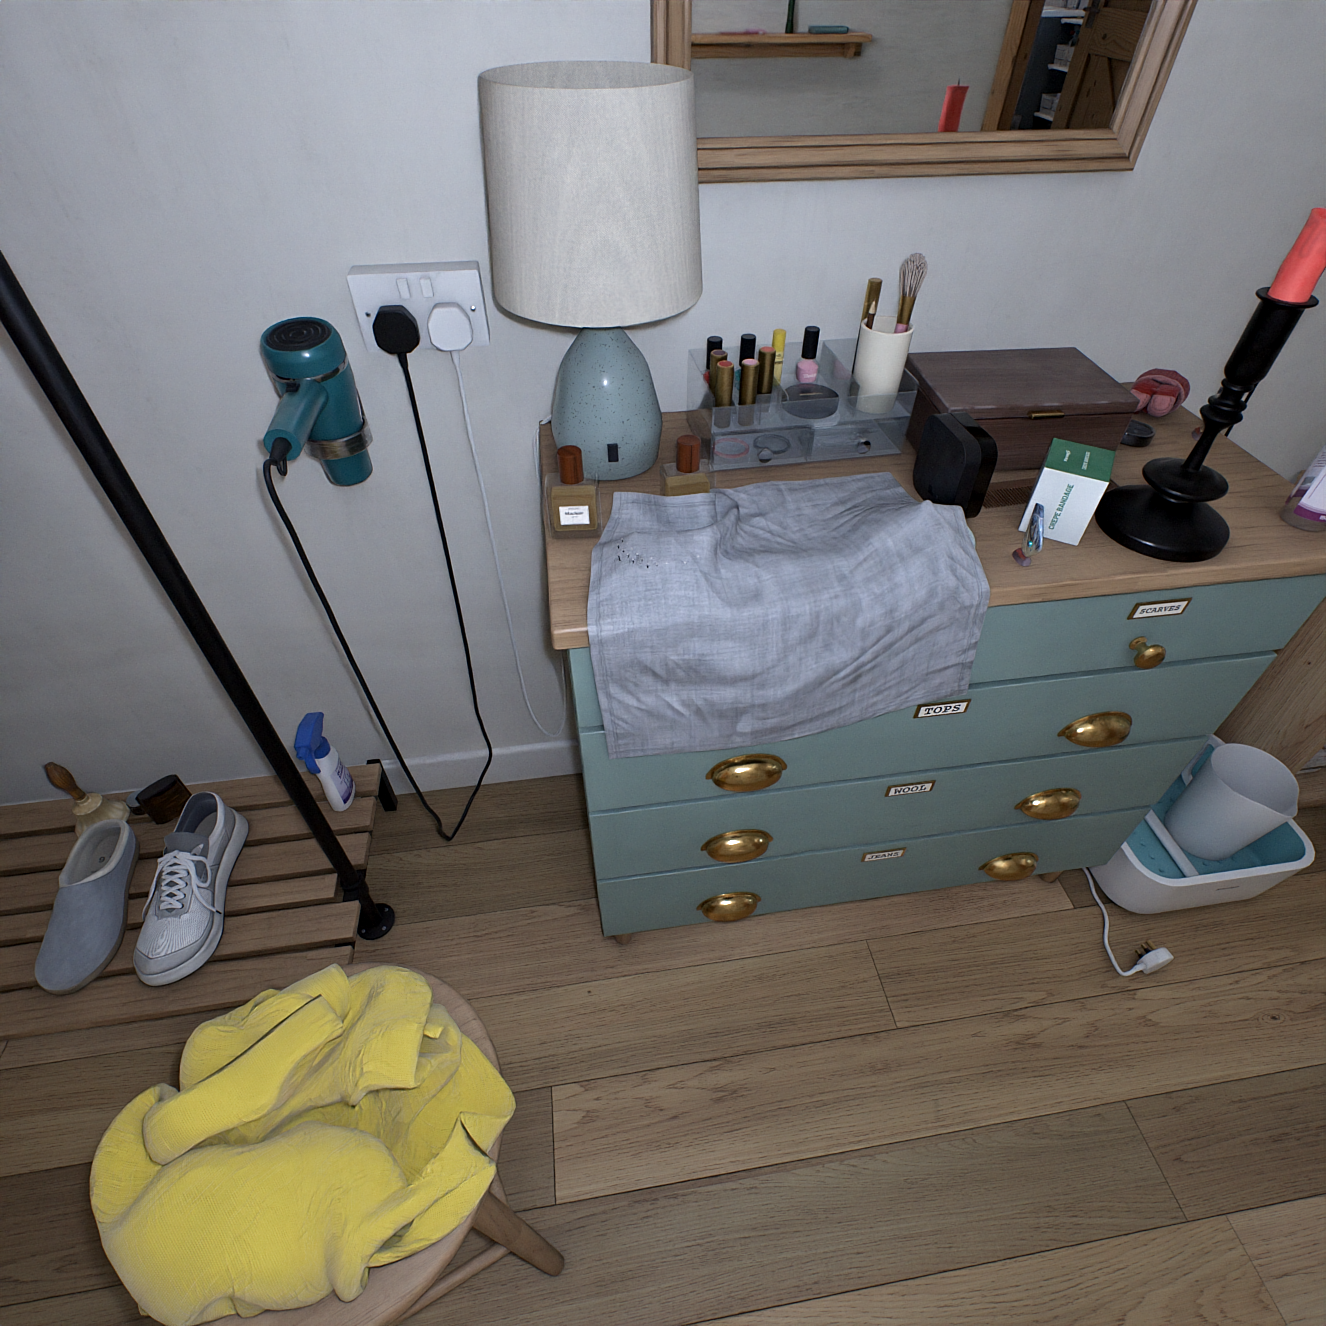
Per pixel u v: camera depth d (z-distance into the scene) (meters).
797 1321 0.946
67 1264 0.982
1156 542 0.774
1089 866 1.271
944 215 0.913
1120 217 0.947
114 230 0.797
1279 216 0.977
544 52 0.748
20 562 1.049
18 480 0.968
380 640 1.247
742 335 0.897
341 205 0.812
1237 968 1.274
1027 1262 0.990
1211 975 1.265
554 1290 0.967
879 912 1.343
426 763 1.466
